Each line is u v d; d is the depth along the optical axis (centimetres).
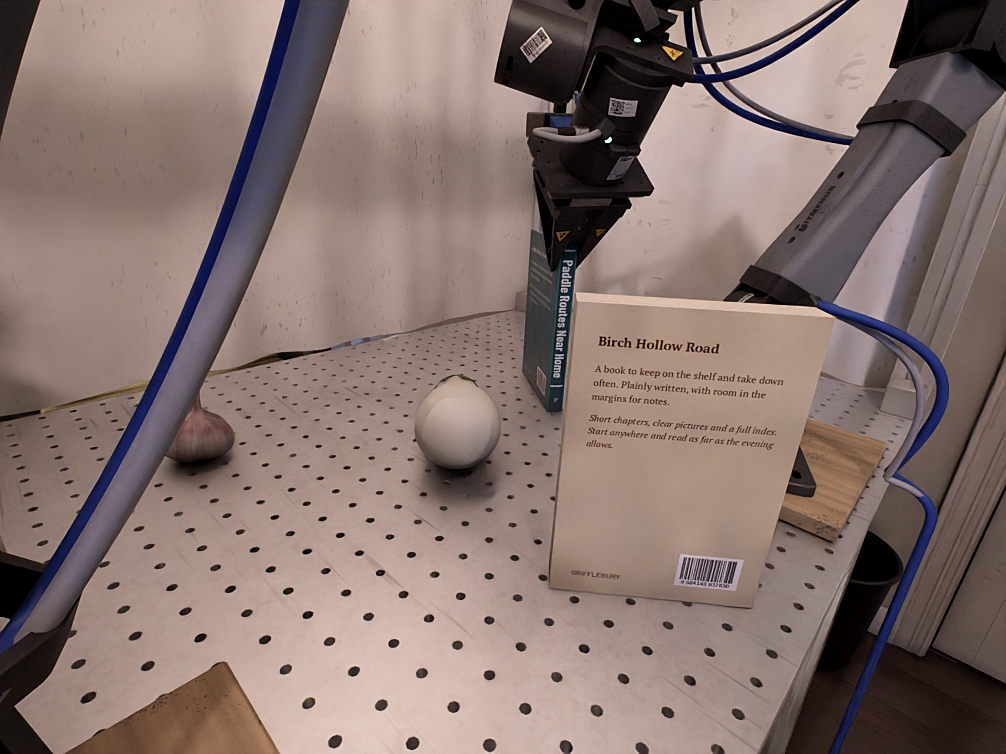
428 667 27.7
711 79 47.1
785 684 27.7
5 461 44.2
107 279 55.5
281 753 23.3
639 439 28.9
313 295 71.5
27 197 48.6
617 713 25.8
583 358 27.5
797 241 43.3
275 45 7.5
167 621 29.7
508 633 30.0
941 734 108.3
